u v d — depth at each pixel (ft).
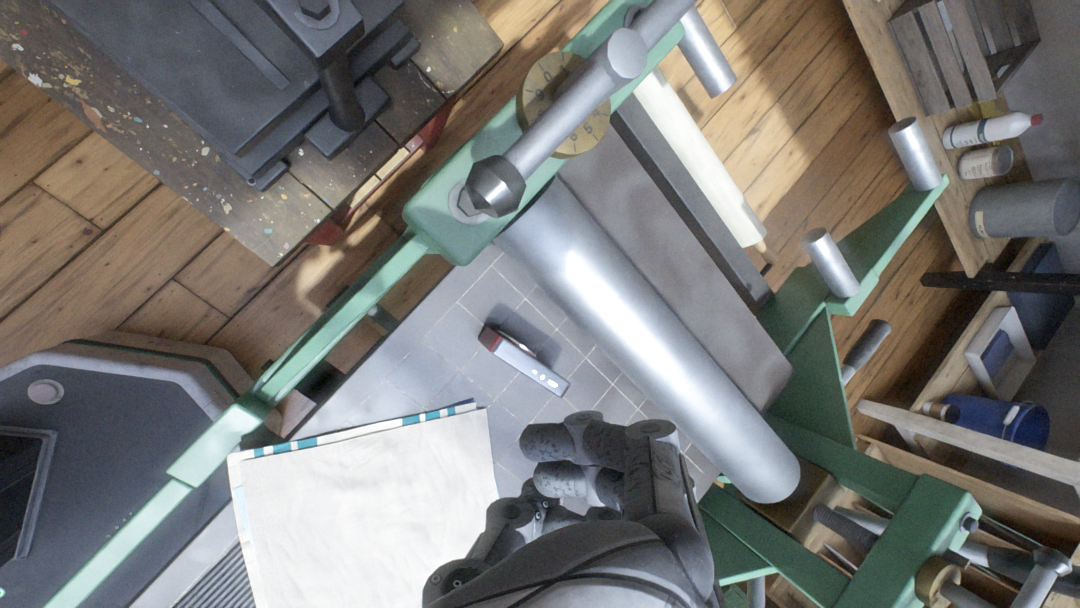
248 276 3.500
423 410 1.354
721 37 4.813
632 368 1.340
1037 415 5.730
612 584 0.220
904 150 2.191
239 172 1.742
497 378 1.429
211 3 1.351
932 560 1.262
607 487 0.490
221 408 2.873
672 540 0.262
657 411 1.692
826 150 5.632
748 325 1.804
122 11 1.312
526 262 1.175
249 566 1.215
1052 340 7.230
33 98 2.923
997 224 5.614
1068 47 5.198
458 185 0.634
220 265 3.422
